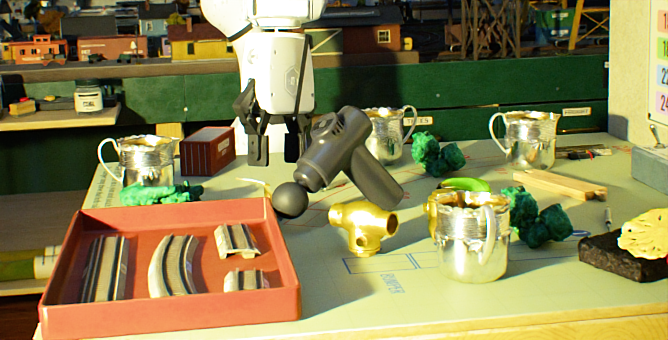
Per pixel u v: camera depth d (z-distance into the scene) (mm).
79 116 2404
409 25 3972
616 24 1703
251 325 917
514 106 2787
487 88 2764
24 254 2965
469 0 2921
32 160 4042
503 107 2782
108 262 1073
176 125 2749
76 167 4047
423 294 983
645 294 964
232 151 1619
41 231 3393
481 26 2928
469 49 3133
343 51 2713
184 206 1229
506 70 2764
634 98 1650
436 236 1026
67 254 1078
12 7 5400
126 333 898
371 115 1602
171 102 2639
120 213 1219
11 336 3121
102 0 5480
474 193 1063
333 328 904
